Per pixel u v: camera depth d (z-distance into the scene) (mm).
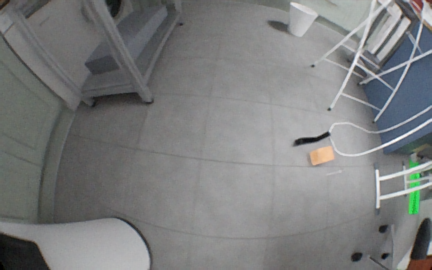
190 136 575
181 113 617
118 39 310
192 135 576
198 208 465
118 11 668
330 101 672
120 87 512
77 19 362
